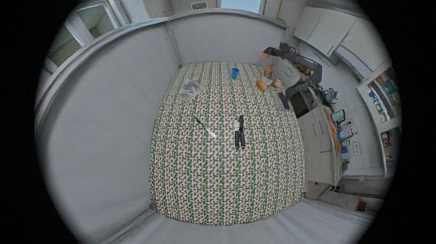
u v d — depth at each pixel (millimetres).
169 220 220
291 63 904
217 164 418
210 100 579
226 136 479
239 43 586
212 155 438
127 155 238
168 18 249
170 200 309
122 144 220
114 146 171
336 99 365
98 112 98
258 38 486
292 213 180
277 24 272
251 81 671
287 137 464
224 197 337
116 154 172
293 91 425
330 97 448
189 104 569
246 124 507
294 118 524
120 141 211
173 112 546
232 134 484
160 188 337
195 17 313
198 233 172
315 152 571
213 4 443
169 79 656
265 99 589
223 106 558
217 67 758
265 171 388
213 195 343
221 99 582
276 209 261
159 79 510
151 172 374
